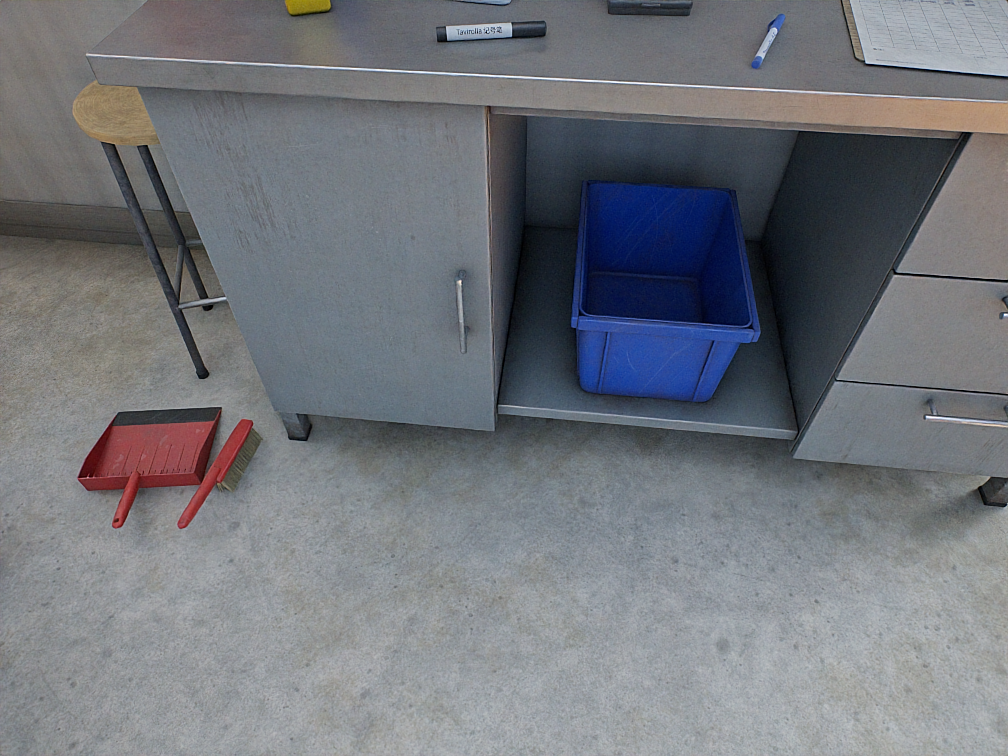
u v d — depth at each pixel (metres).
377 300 1.178
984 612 1.303
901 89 0.790
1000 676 1.227
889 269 1.028
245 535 1.413
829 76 0.811
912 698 1.203
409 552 1.387
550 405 1.391
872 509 1.448
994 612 1.303
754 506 1.453
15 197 1.956
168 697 1.208
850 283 1.164
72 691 1.215
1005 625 1.286
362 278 1.143
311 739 1.164
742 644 1.265
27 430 1.590
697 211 1.507
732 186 1.668
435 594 1.329
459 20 0.918
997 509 1.447
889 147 1.061
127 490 1.420
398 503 1.461
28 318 1.832
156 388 1.671
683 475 1.504
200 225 1.096
